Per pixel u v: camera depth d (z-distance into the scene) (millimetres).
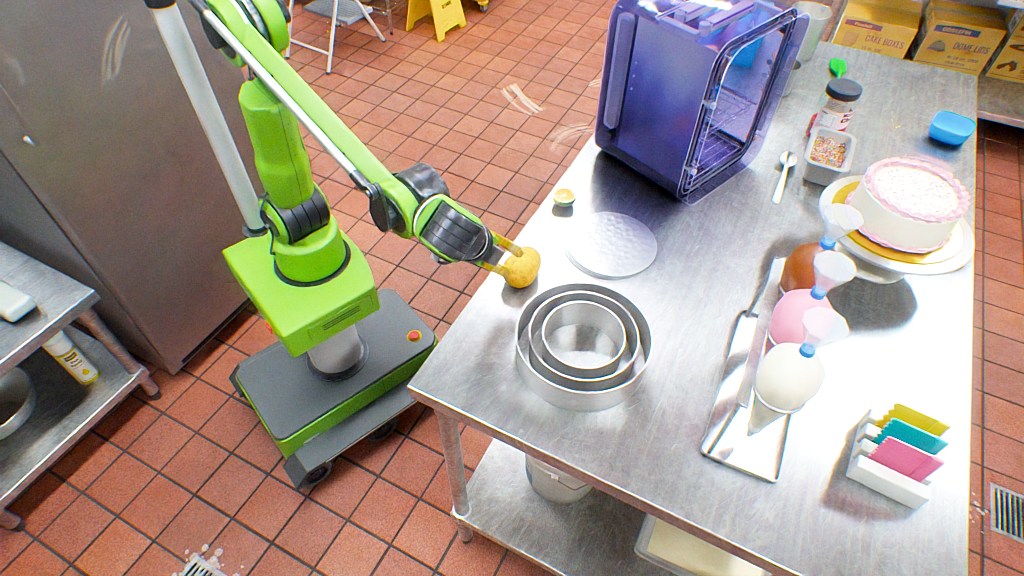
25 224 1698
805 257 975
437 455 1972
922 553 921
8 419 1735
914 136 1636
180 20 1245
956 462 1018
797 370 826
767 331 975
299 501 1868
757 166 1542
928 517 957
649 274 1293
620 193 1467
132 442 1994
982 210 2794
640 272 1290
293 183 1342
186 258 1918
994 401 2128
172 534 1799
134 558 1753
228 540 1789
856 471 976
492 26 3928
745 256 1331
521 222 2707
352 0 3802
